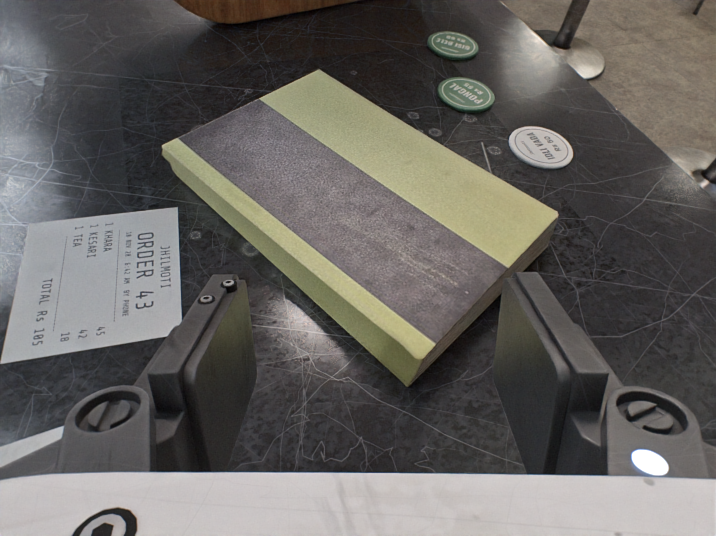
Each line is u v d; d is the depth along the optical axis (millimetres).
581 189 275
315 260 204
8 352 187
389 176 241
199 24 353
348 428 180
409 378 188
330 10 383
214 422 93
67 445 70
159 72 312
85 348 191
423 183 239
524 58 361
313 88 281
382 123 267
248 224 219
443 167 248
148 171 255
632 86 2351
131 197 243
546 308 97
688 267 244
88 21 343
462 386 194
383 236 216
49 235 224
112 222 232
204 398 88
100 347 192
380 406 186
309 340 201
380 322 187
